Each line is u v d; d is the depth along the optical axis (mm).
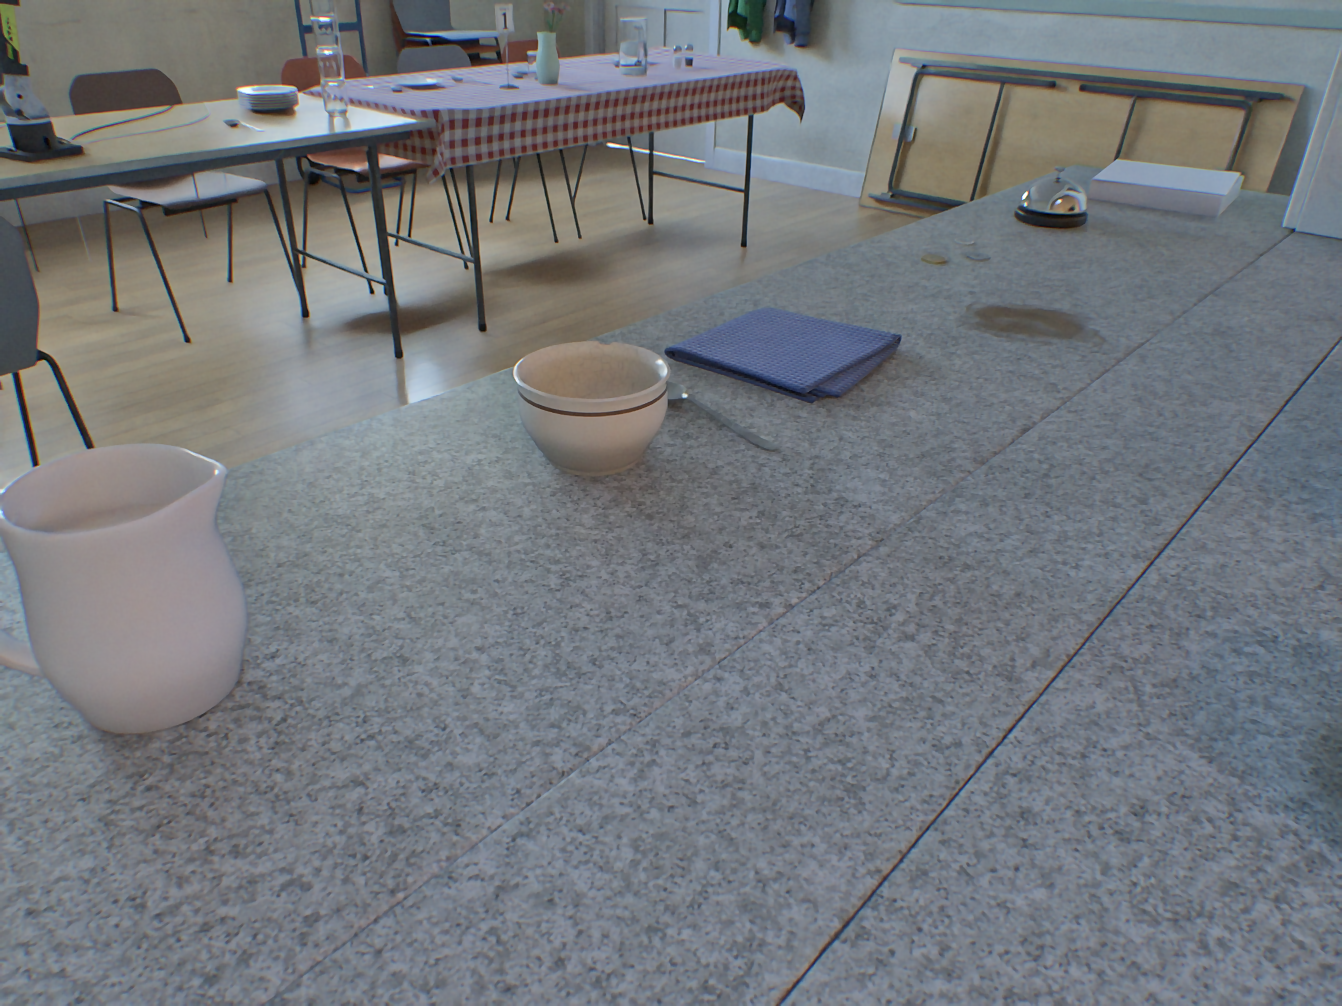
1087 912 356
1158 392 768
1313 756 426
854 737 432
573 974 332
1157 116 4146
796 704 450
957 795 405
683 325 883
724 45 5493
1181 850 381
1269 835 388
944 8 4623
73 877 363
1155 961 339
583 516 592
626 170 5761
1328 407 747
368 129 2743
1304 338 877
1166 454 675
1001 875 370
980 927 350
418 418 707
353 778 407
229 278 3835
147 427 2726
